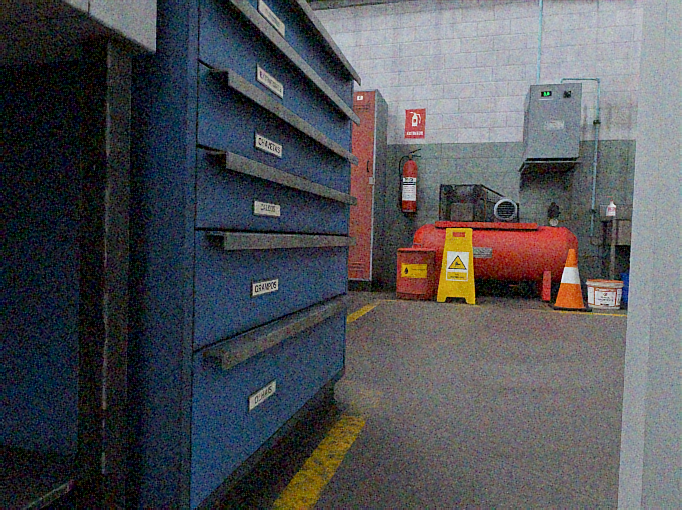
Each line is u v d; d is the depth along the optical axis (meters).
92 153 0.567
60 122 0.688
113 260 0.578
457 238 3.965
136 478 0.670
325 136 1.096
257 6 0.819
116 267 0.583
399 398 1.518
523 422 1.347
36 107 0.699
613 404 1.522
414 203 4.744
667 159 0.341
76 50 0.603
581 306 3.658
